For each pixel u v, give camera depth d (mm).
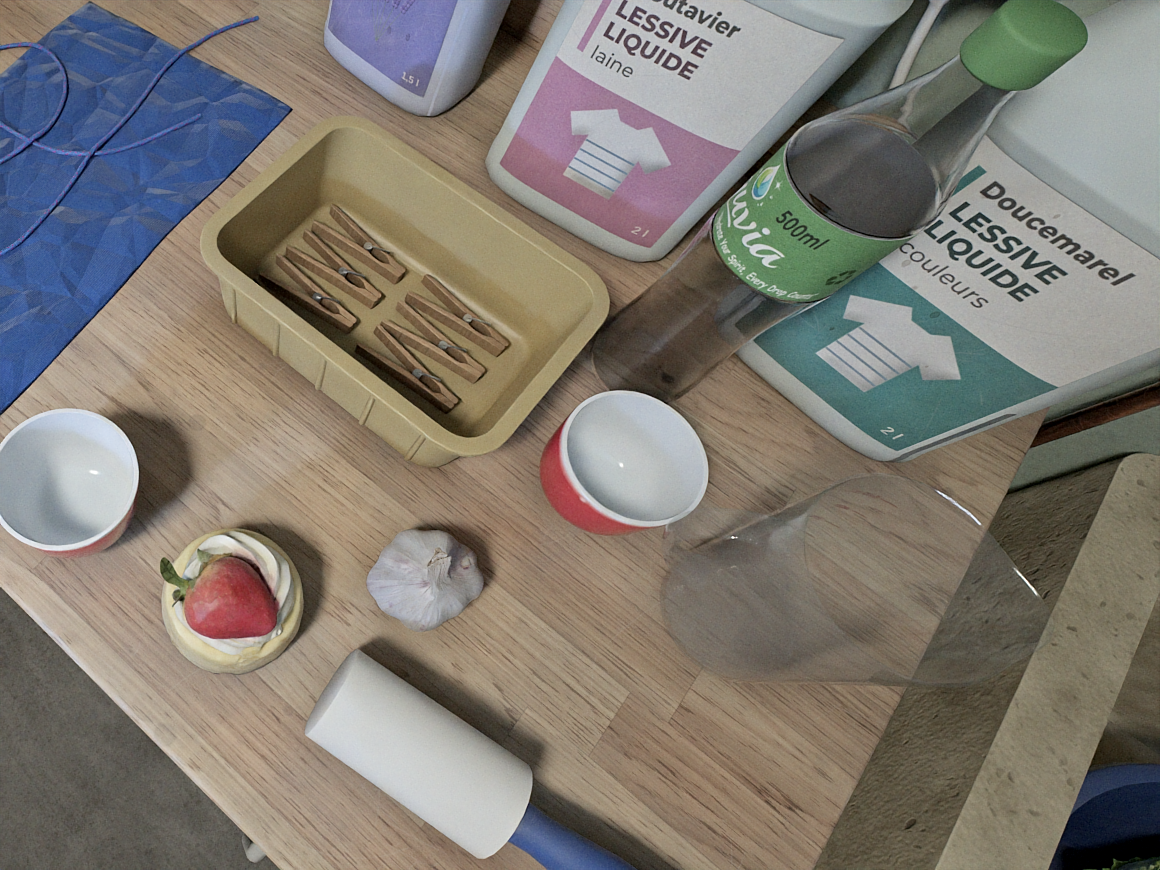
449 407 438
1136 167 281
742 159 403
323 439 443
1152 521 478
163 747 377
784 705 391
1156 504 482
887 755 484
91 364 458
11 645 1263
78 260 485
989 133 311
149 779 1190
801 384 443
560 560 418
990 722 436
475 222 433
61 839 1155
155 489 429
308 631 400
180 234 497
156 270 485
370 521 424
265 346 466
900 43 447
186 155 520
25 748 1203
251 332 458
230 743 378
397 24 491
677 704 390
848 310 395
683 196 433
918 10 431
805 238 307
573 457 433
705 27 357
